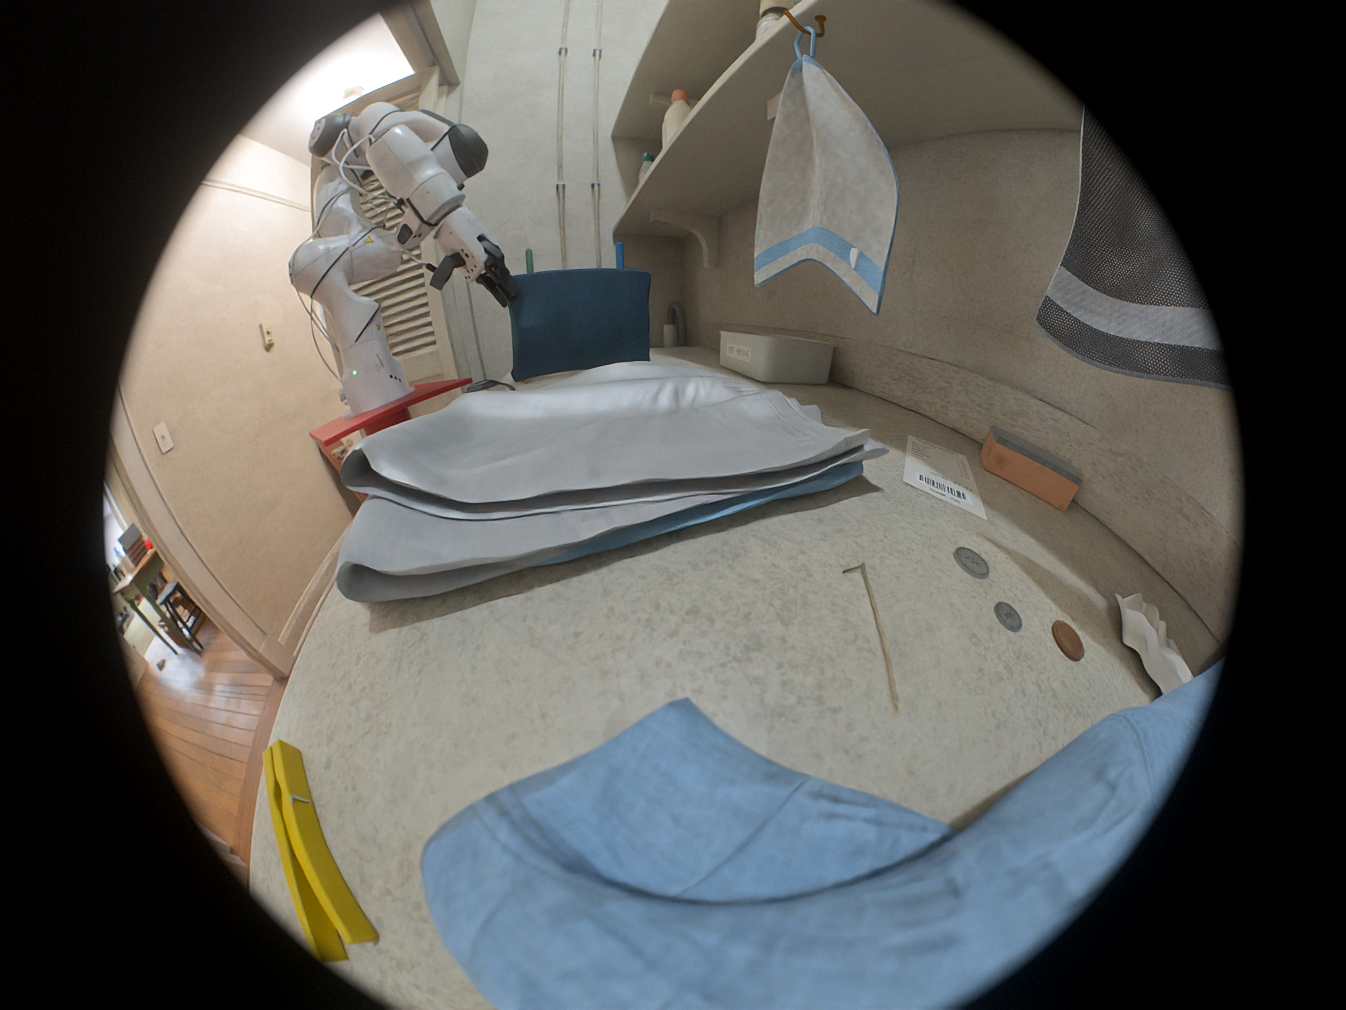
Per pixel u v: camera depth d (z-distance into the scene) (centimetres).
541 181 64.1
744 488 13.8
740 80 14.7
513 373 49.4
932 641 8.3
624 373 30.3
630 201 57.8
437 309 64.1
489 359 94.8
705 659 8.7
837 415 31.0
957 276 23.6
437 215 23.0
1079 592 7.9
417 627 8.8
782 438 17.1
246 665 47.5
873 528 14.0
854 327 43.9
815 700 7.3
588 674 8.2
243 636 39.5
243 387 46.8
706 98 19.2
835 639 9.0
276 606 63.7
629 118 50.4
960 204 17.5
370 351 37.2
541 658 8.5
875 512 15.1
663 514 12.2
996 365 23.4
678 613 10.2
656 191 51.4
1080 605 7.3
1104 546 10.2
